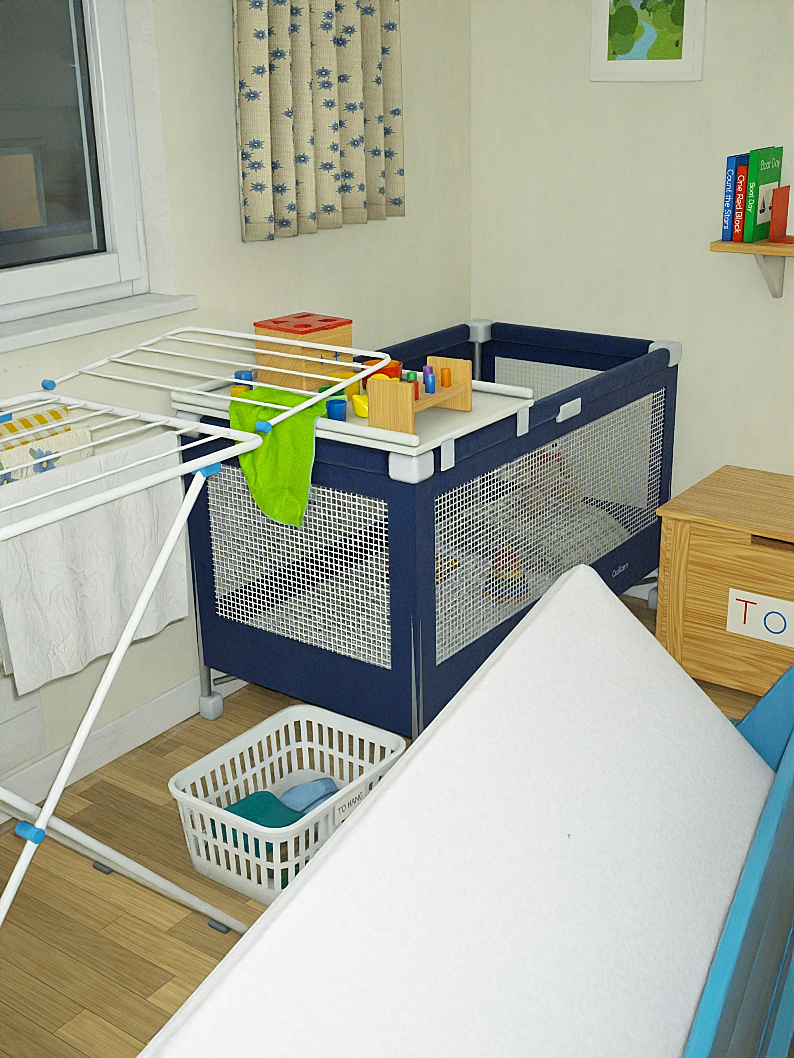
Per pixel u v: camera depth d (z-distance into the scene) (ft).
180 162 8.696
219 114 8.905
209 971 7.067
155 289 8.999
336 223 9.275
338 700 8.841
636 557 10.827
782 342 10.293
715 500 9.952
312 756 9.221
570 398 9.256
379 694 8.585
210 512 9.405
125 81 8.492
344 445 8.108
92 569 6.132
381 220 10.622
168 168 8.619
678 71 10.083
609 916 4.002
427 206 11.111
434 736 4.078
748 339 10.455
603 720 4.679
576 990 3.698
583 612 5.105
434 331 11.565
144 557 6.371
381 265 10.739
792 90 9.675
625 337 10.954
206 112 8.802
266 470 8.494
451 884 3.642
